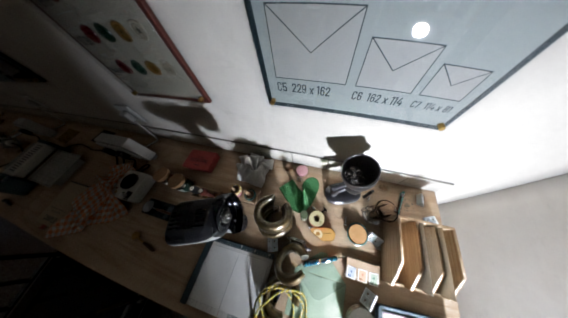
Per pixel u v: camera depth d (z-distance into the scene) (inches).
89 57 12.51
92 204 20.28
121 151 20.69
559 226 10.73
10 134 30.51
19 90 22.49
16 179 20.37
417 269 12.80
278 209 18.33
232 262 16.03
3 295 41.62
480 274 15.77
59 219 19.25
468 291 16.56
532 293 11.45
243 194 19.92
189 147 25.12
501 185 14.84
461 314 16.68
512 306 12.52
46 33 10.74
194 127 20.63
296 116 13.77
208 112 16.53
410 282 13.25
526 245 12.54
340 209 18.92
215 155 22.32
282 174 21.78
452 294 11.08
